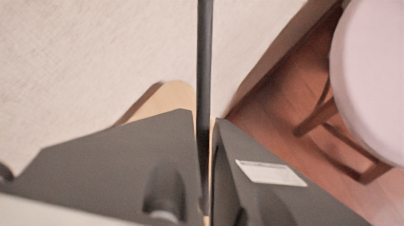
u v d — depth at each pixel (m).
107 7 0.325
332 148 1.164
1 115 0.321
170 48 0.486
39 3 0.263
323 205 0.078
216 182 0.102
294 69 1.214
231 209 0.076
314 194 0.082
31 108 0.347
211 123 0.496
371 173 1.036
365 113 0.730
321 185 1.149
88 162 0.067
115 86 0.445
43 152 0.066
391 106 0.726
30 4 0.258
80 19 0.309
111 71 0.411
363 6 0.765
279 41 0.973
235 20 0.599
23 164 0.411
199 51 0.098
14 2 0.246
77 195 0.057
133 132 0.086
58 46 0.312
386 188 1.132
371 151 0.752
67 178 0.061
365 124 0.730
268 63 1.077
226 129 0.108
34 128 0.376
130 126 0.089
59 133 0.423
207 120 0.106
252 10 0.627
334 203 0.081
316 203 0.078
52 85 0.346
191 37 0.512
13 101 0.320
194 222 0.059
